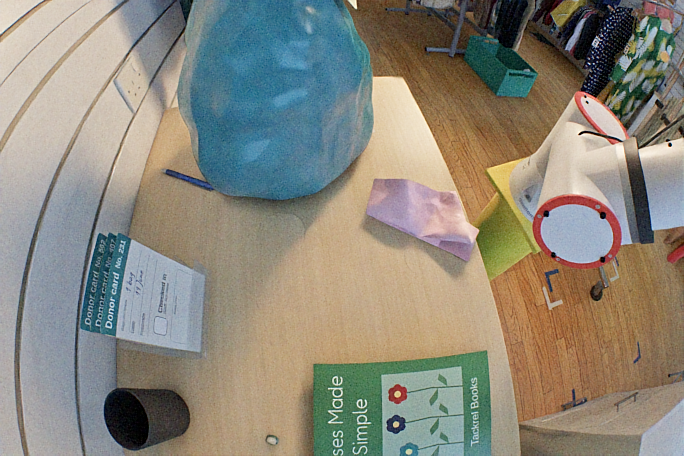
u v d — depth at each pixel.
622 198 0.175
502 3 1.398
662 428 0.252
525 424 0.894
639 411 0.447
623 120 0.872
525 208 0.416
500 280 1.293
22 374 0.140
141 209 0.428
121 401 0.232
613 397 0.807
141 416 0.261
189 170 0.461
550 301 1.222
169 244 0.397
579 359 1.056
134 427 0.234
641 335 1.034
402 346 0.329
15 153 0.165
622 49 0.626
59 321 0.223
